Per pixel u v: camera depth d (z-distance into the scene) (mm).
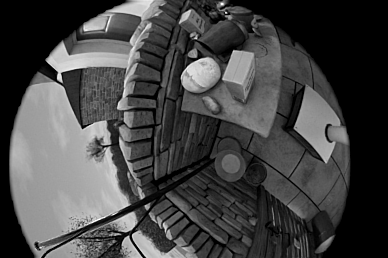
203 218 455
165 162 619
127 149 378
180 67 250
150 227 2844
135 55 115
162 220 412
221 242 320
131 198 3911
